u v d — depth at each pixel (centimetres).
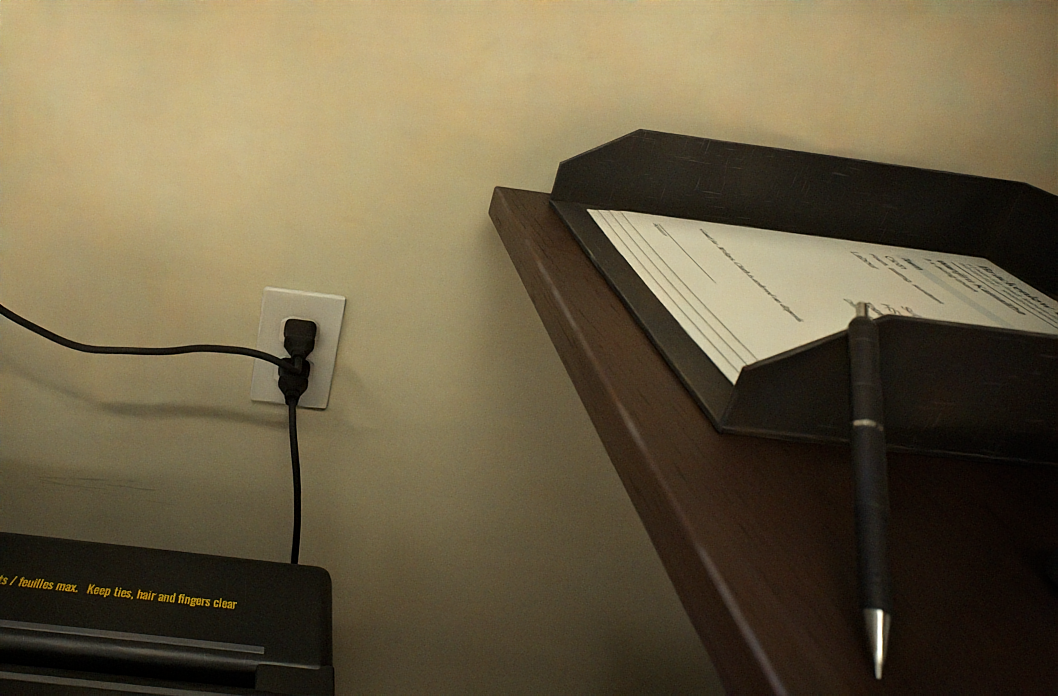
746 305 43.4
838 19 55.7
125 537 74.4
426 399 68.3
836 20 55.7
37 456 70.7
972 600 25.8
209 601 55.9
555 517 73.4
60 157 59.8
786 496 29.4
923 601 25.5
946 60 56.8
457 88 57.7
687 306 42.4
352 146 59.4
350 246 62.6
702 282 45.4
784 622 23.8
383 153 59.6
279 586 57.9
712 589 25.2
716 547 26.4
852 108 58.2
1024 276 55.0
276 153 59.6
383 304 64.7
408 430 69.6
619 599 77.4
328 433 69.7
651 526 29.5
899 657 23.2
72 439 70.0
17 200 61.1
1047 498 31.8
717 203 56.1
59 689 48.5
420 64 57.0
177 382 67.6
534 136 59.1
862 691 22.0
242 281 63.8
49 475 71.6
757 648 22.9
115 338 66.0
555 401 68.3
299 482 60.1
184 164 60.0
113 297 64.4
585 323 40.0
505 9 55.5
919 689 22.3
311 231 62.1
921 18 55.7
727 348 38.5
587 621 78.6
